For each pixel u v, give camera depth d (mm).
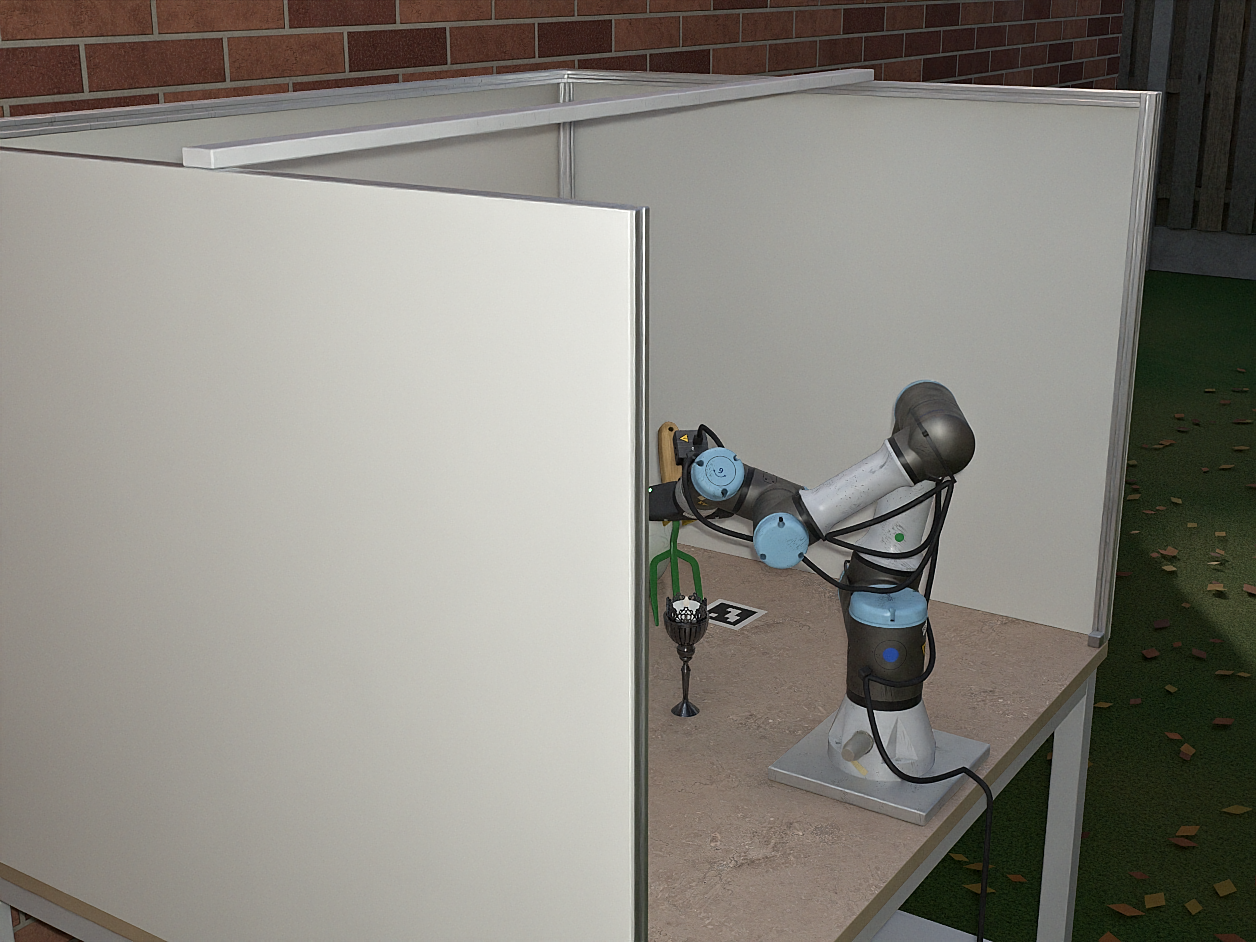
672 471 2226
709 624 2333
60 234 1392
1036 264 2200
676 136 2469
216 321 1308
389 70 2277
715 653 2234
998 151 2190
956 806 1828
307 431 1280
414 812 1322
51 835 1643
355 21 2205
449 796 1294
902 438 1804
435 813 1308
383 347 1210
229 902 1499
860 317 2370
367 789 1348
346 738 1347
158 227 1319
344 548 1290
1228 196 9008
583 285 1091
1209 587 4537
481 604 1220
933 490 1801
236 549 1365
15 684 1610
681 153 2472
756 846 1743
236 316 1293
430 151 2316
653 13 2815
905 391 1921
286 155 1338
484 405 1168
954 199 2243
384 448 1236
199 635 1424
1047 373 2230
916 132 2249
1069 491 2256
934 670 2179
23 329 1456
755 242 2438
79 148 1810
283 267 1249
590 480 1130
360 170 2200
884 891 1672
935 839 1783
